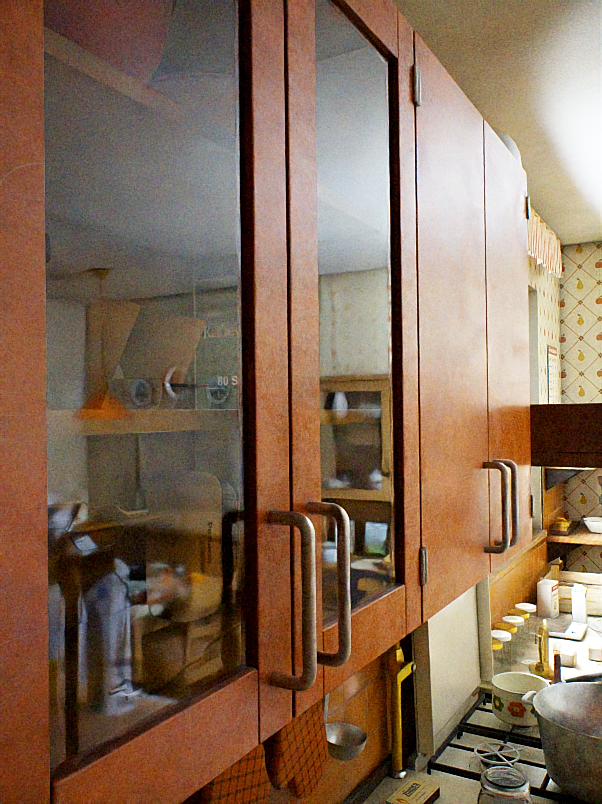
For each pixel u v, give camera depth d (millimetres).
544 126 2047
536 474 3078
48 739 369
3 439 348
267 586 552
